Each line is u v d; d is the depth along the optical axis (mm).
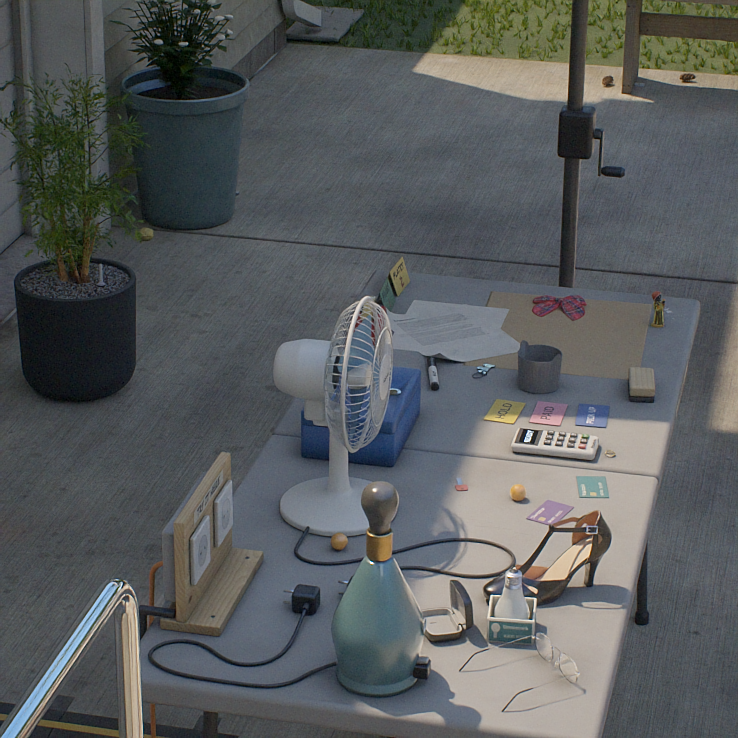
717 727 4508
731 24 8799
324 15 9837
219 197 7248
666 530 5315
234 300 6688
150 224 7317
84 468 5599
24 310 5867
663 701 4599
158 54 6992
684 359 4433
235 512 3782
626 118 8503
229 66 8600
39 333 5856
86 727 4465
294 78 8979
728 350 6362
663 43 9537
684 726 4511
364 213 7442
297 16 9313
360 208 7489
